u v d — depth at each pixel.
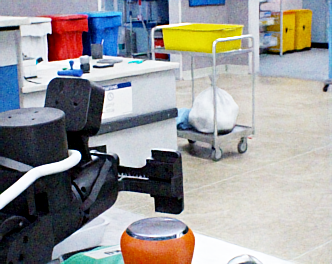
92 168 0.677
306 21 11.525
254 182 4.774
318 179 4.799
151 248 0.896
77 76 4.300
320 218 4.073
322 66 9.898
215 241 1.303
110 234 1.352
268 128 6.308
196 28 5.679
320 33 11.808
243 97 7.790
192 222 4.068
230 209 4.264
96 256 1.078
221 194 4.546
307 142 5.784
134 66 4.680
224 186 4.707
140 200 4.474
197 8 9.118
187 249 0.911
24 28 6.833
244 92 8.088
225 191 4.603
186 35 5.261
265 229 3.930
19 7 7.336
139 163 4.671
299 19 11.397
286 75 9.207
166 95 4.762
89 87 0.653
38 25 6.933
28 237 0.564
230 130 5.368
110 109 4.440
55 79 0.670
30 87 4.000
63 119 0.607
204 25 5.631
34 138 0.586
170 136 4.836
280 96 7.787
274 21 10.969
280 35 10.967
